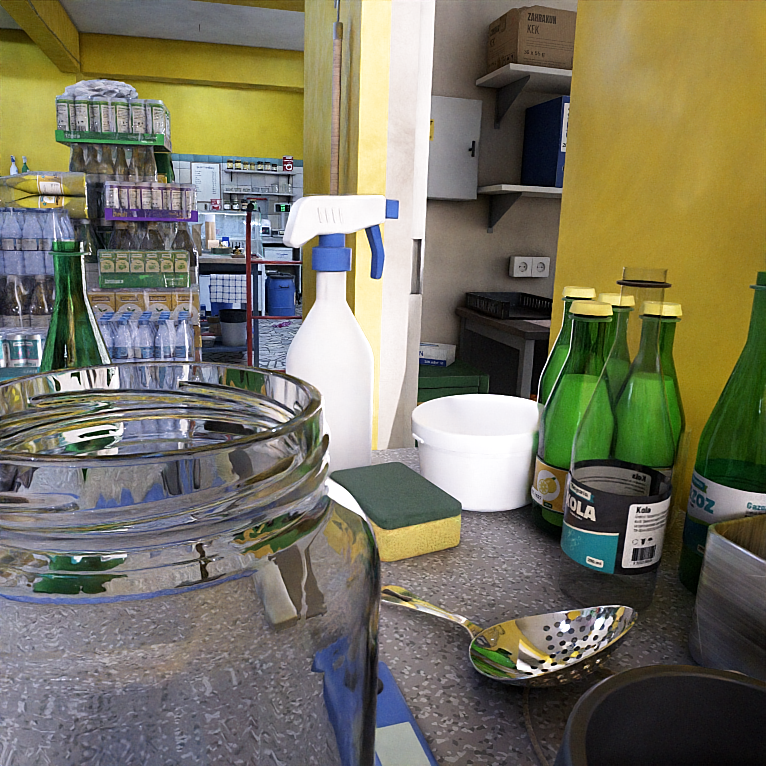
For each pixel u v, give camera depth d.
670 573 0.421
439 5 2.323
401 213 1.690
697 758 0.187
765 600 0.287
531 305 2.575
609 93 0.629
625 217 0.614
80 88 2.455
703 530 0.383
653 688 0.179
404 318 1.760
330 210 0.512
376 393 1.790
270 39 6.771
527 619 0.351
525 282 2.674
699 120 0.516
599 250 0.656
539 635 0.342
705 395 0.522
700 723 0.183
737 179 0.481
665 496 0.358
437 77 2.383
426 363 2.411
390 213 0.539
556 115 2.274
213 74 7.014
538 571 0.421
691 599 0.391
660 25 0.554
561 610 0.377
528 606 0.381
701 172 0.516
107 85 2.463
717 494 0.372
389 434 1.829
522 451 0.481
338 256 0.519
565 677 0.277
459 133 2.342
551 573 0.419
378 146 1.633
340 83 1.703
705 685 0.179
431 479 0.519
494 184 2.539
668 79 0.548
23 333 1.891
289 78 7.230
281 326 6.736
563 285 0.725
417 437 0.513
